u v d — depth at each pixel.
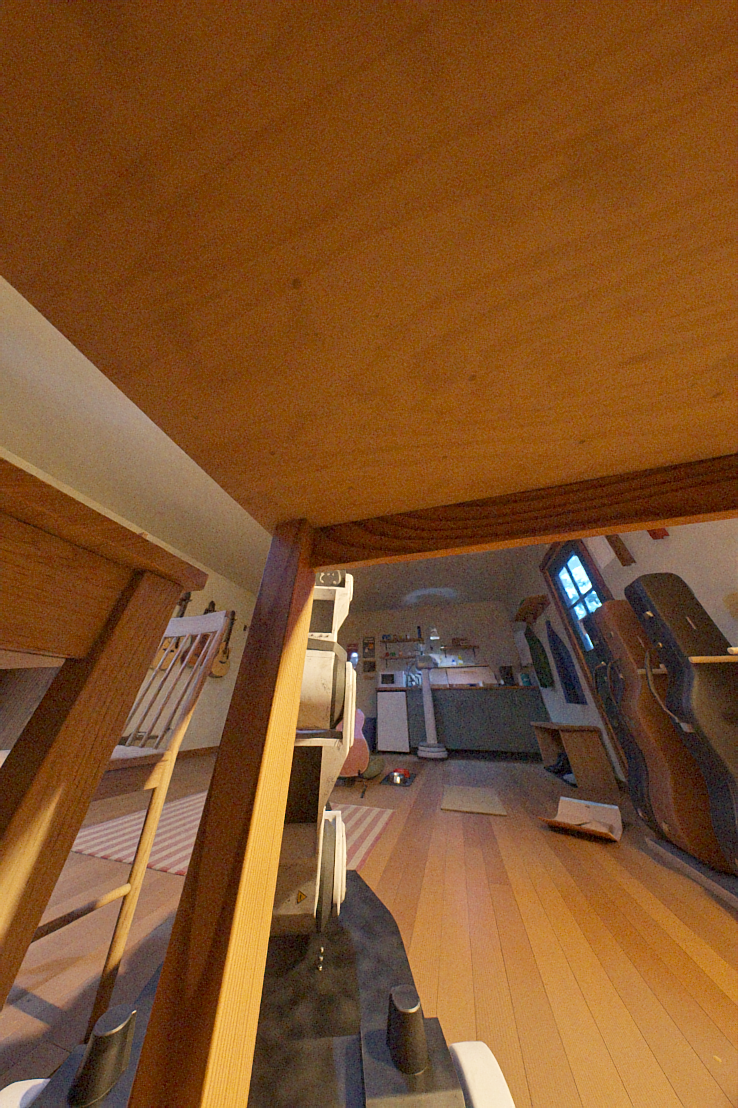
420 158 0.149
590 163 0.149
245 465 0.337
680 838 1.054
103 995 0.532
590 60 0.126
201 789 2.108
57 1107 0.262
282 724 0.292
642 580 1.239
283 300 0.201
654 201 0.160
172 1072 0.173
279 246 0.178
